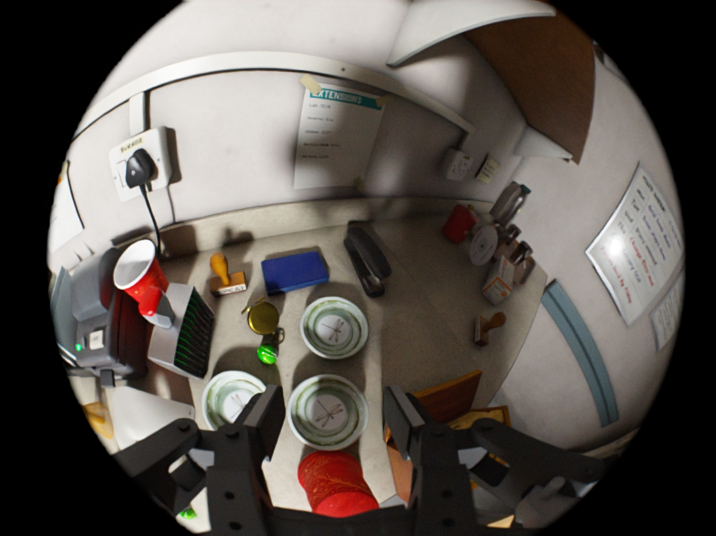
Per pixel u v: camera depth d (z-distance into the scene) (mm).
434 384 247
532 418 745
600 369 372
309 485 83
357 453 159
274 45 116
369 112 266
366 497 66
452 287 408
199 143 167
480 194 740
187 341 138
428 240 509
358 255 379
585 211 478
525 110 368
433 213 621
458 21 79
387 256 414
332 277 335
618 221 310
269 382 192
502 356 310
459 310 366
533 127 464
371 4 95
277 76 159
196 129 149
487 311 388
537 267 694
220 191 243
